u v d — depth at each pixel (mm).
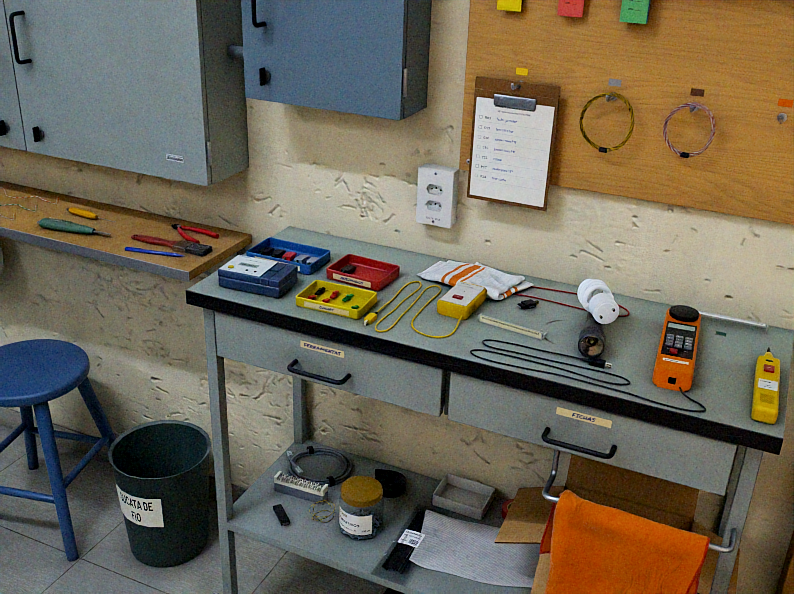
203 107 1768
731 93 1473
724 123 1496
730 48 1447
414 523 1924
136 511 2114
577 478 1804
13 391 2084
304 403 2144
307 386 2147
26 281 2431
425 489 2038
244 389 2240
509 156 1652
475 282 1701
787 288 1575
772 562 1800
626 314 1632
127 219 2093
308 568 2215
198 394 2318
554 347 1509
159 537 2148
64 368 2187
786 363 1485
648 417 1361
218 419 1799
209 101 1779
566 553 1454
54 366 2196
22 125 1993
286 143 1900
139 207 2150
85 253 1942
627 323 1599
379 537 1887
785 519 1751
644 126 1554
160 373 2348
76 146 1948
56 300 2409
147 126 1842
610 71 1542
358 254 1846
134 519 2133
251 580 2172
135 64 1793
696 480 1376
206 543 2277
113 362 2410
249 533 1896
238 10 1805
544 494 1462
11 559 2211
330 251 1856
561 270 1745
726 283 1617
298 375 1640
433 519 1918
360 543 1868
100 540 2282
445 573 1796
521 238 1755
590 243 1698
